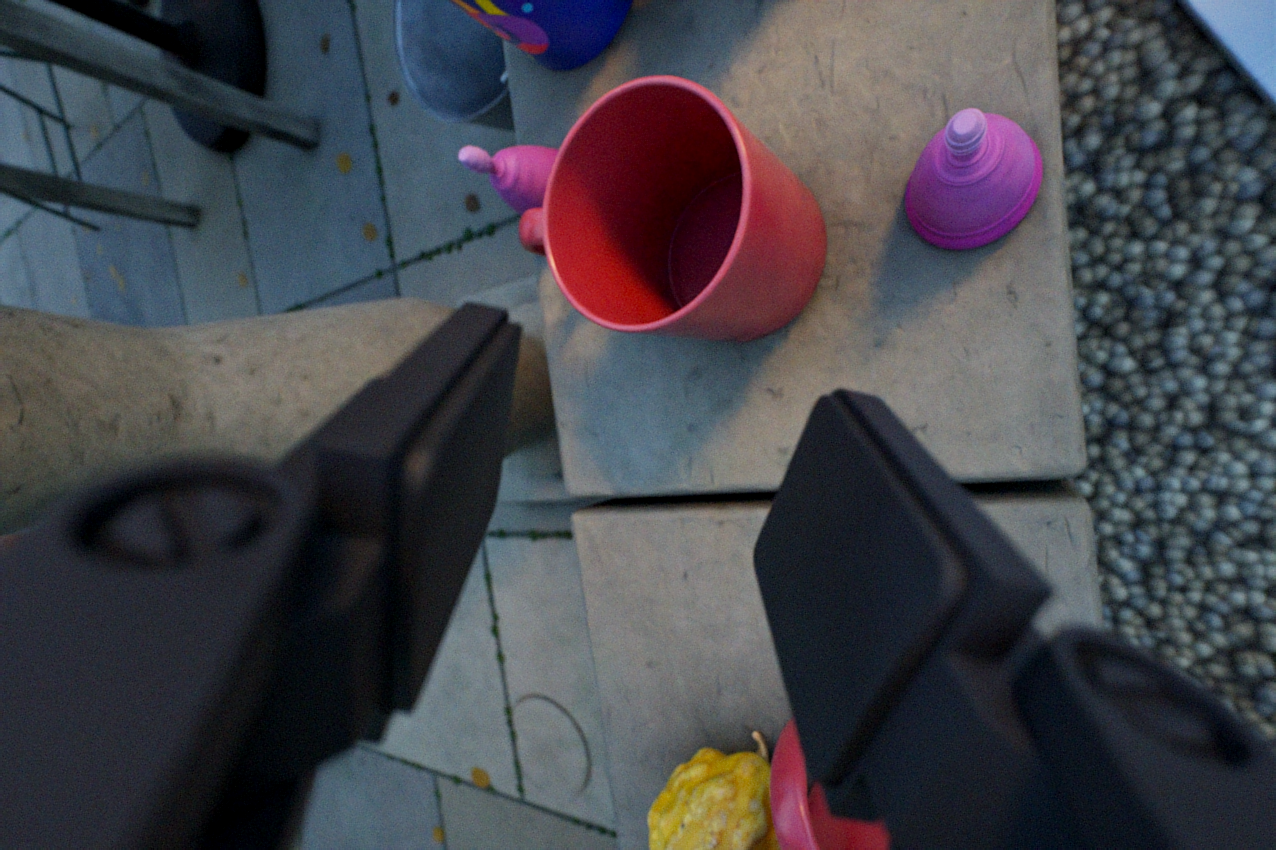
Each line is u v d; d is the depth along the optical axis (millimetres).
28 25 946
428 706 1376
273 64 1386
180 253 1761
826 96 242
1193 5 499
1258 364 511
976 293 223
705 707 312
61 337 404
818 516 69
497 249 1084
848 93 238
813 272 239
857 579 57
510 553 1164
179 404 448
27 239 2427
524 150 279
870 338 245
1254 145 498
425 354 53
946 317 229
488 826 1310
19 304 2592
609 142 210
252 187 1505
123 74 1039
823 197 248
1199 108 511
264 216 1493
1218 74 504
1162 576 560
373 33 1191
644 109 198
